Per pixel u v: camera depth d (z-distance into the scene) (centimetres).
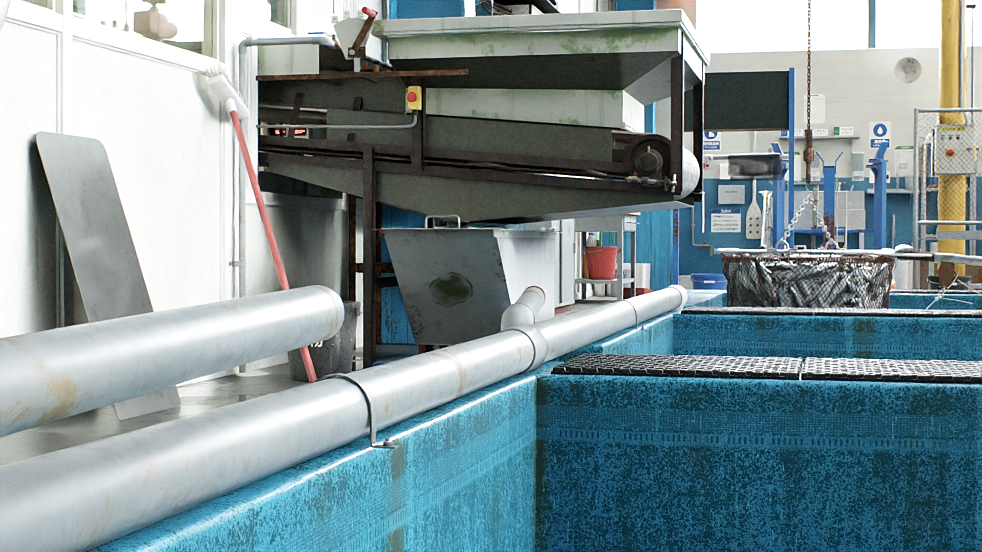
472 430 287.5
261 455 180.7
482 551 297.0
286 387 489.9
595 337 443.8
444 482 266.2
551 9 857.9
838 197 1407.1
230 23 533.1
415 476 248.1
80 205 412.9
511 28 521.1
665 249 1395.7
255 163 557.6
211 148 522.7
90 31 431.9
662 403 341.8
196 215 510.7
